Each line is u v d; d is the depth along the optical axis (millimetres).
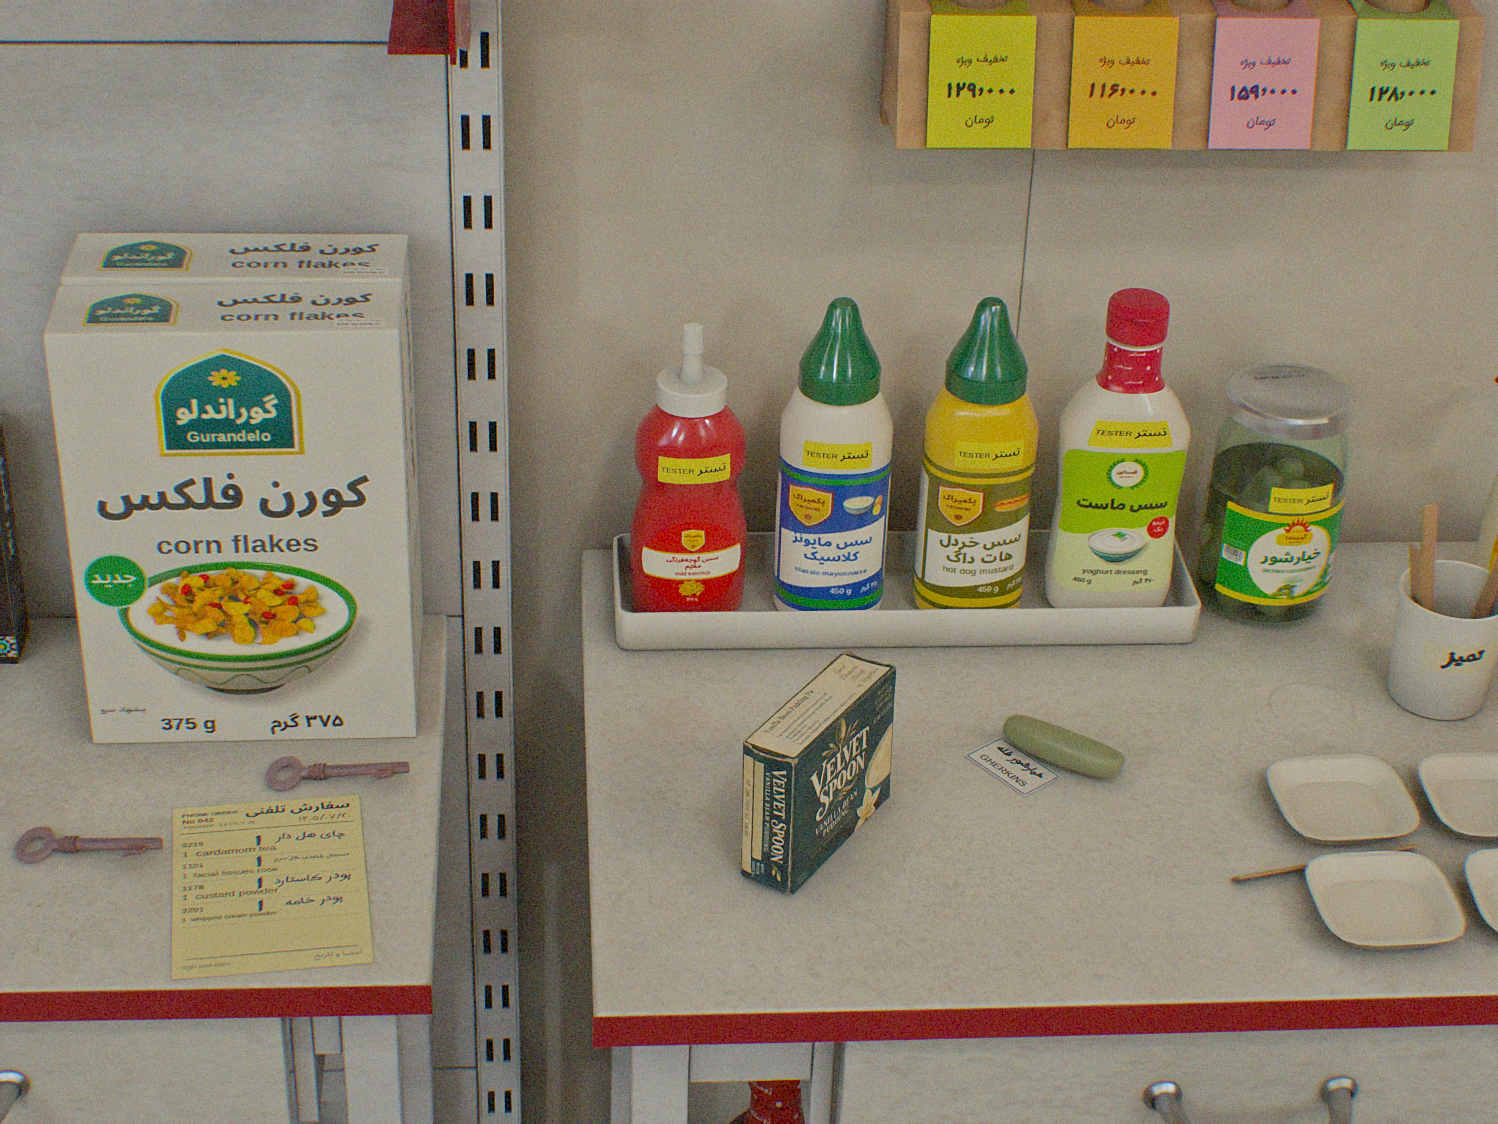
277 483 1491
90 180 1541
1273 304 1703
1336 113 1552
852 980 1389
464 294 1594
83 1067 1432
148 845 1479
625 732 1568
